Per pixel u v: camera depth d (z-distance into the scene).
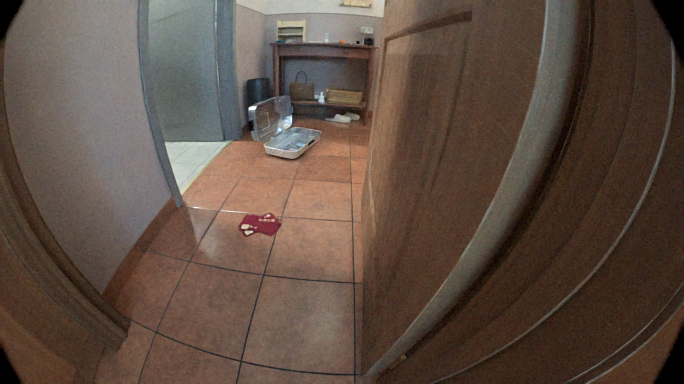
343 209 1.117
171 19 1.092
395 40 0.525
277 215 1.048
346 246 0.921
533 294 0.105
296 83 2.076
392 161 0.491
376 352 0.392
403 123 0.409
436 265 0.209
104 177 0.523
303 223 1.017
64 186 0.334
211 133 1.693
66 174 0.340
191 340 0.517
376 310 0.472
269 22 1.850
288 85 2.274
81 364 0.216
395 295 0.339
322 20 1.853
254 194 1.170
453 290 0.194
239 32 1.381
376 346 0.402
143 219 0.759
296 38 1.936
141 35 0.519
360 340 0.598
